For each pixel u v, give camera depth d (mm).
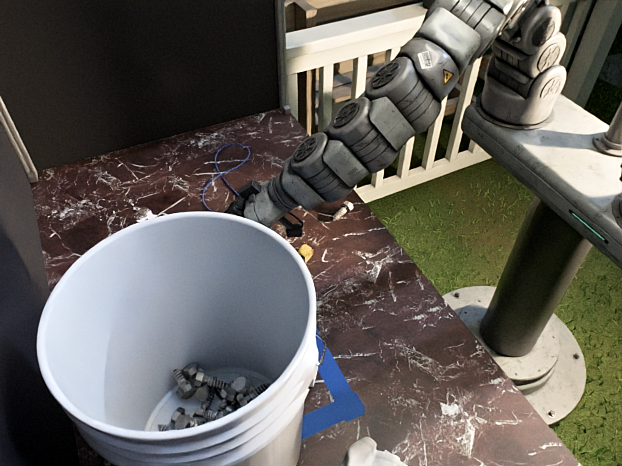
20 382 668
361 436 852
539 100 1163
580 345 1806
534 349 1634
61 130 1277
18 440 589
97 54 1197
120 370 757
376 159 737
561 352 1733
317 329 995
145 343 794
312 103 1921
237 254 723
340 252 1131
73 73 1201
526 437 851
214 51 1318
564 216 1097
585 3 2003
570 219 1084
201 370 871
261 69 1411
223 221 685
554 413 1578
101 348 700
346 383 917
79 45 1167
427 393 904
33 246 1055
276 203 798
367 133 712
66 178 1303
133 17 1179
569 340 1765
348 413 879
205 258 739
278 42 1363
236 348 891
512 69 1156
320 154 729
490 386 913
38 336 554
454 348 966
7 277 780
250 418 524
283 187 769
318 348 966
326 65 1634
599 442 1573
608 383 1707
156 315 781
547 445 842
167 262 729
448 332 990
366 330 993
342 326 999
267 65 1411
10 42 1103
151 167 1333
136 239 678
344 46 1616
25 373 703
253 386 878
